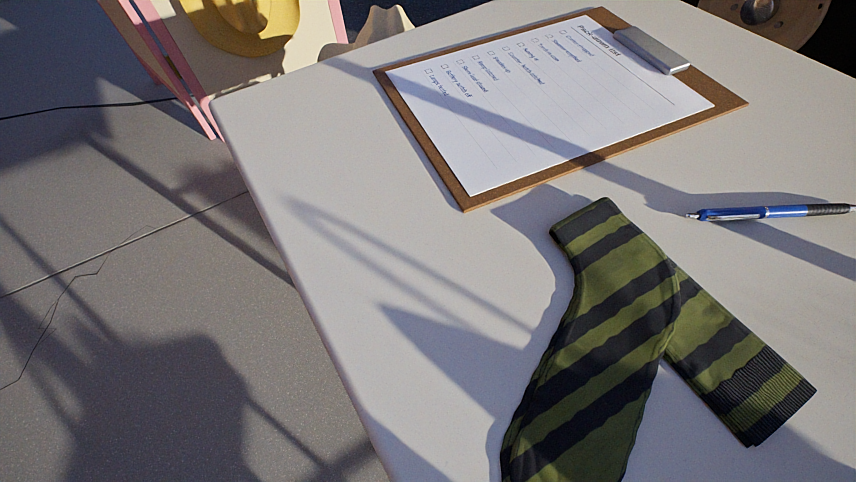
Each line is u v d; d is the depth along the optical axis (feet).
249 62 4.292
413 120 1.212
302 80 1.377
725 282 0.875
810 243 0.925
